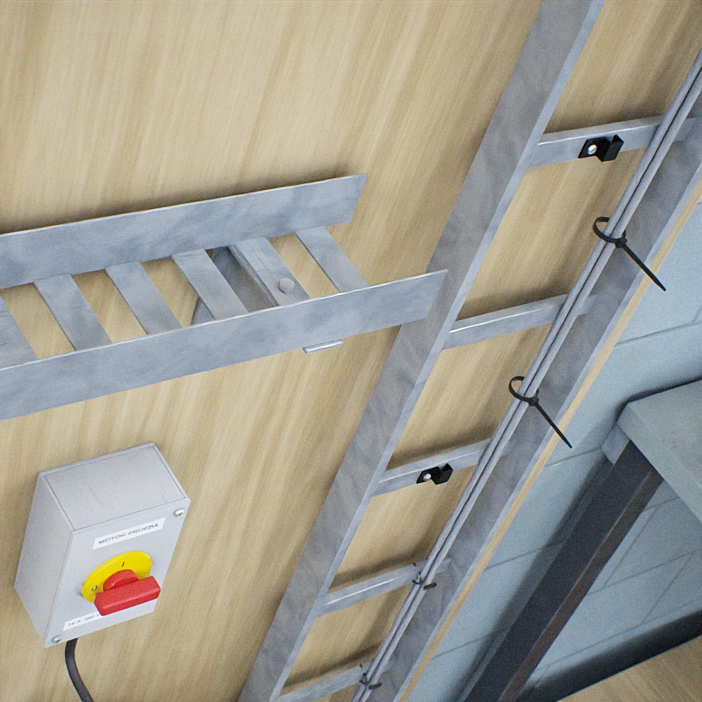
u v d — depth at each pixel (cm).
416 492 149.2
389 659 171.6
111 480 111.8
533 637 189.3
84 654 136.0
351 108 99.0
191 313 106.2
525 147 103.3
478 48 101.7
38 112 84.2
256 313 89.2
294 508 137.3
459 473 151.5
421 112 103.5
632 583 217.4
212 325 87.6
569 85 110.9
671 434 161.8
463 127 107.5
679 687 231.6
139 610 121.3
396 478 136.8
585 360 134.8
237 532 134.7
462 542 156.5
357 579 157.2
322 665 169.9
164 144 91.8
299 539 142.6
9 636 126.1
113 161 90.4
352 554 151.8
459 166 110.9
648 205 124.4
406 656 170.2
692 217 141.7
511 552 181.2
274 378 118.7
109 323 101.9
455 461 141.0
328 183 100.8
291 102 95.3
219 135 93.9
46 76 82.5
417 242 115.4
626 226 127.0
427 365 118.8
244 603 146.5
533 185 118.5
